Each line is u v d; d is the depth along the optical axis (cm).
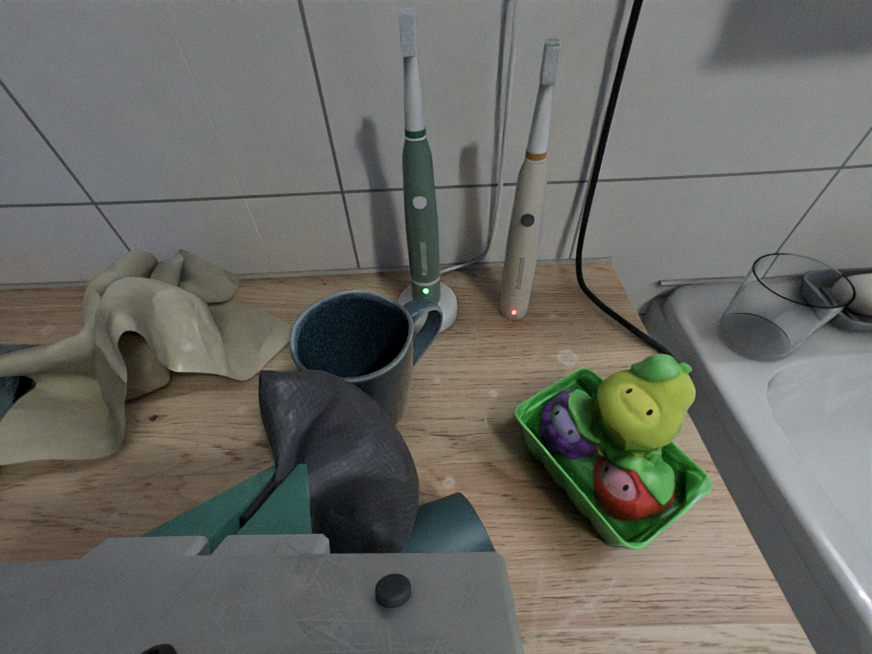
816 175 41.4
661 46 32.6
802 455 49.3
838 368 44.8
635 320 41.6
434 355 39.4
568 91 34.8
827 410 49.9
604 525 24.5
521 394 36.1
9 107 34.6
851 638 29.1
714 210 44.0
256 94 34.2
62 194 40.3
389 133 36.9
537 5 30.4
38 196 40.4
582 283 43.6
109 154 37.6
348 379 25.9
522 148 38.3
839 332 44.8
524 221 33.4
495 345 40.0
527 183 31.4
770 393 45.1
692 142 38.4
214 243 45.1
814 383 46.2
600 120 36.6
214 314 43.4
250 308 43.8
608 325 41.3
